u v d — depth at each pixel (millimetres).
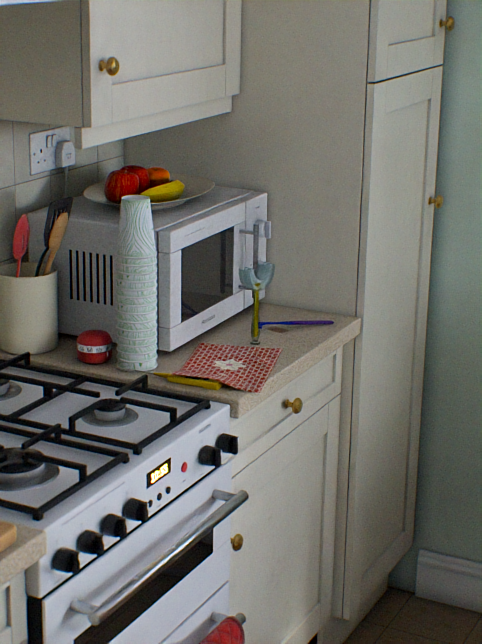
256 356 2585
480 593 3413
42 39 2340
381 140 2792
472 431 3322
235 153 2898
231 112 2876
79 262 2603
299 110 2799
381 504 3197
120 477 2040
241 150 2889
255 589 2674
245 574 2616
